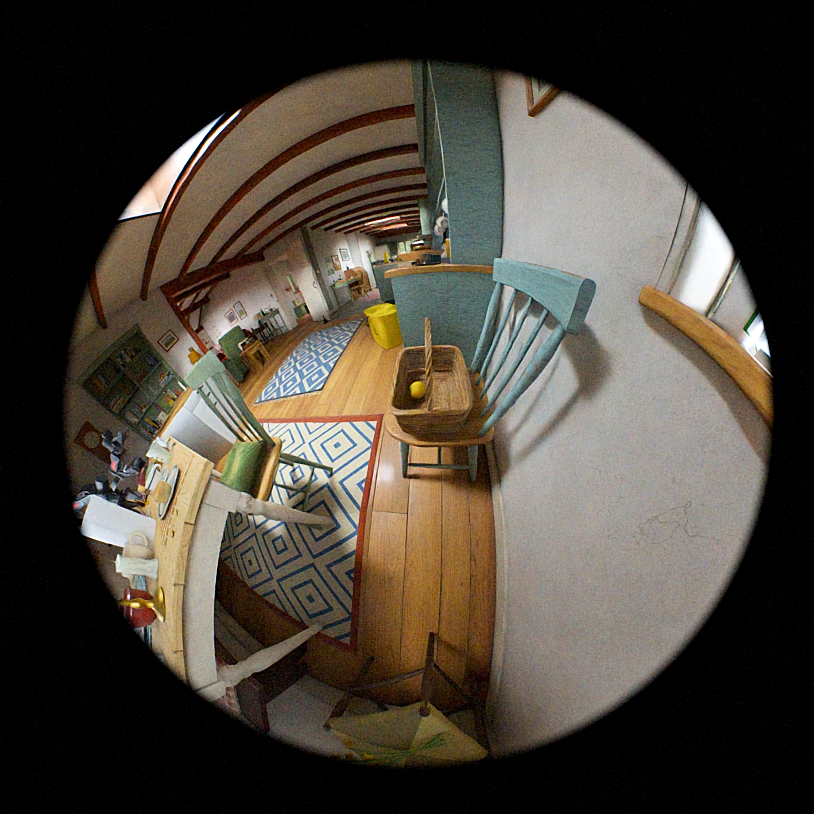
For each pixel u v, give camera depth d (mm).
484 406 571
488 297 552
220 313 2473
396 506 790
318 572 546
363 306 3340
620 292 90
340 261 3320
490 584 475
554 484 312
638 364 97
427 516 742
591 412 208
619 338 121
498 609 359
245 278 2009
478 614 381
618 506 118
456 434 517
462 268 456
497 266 353
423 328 704
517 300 422
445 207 324
